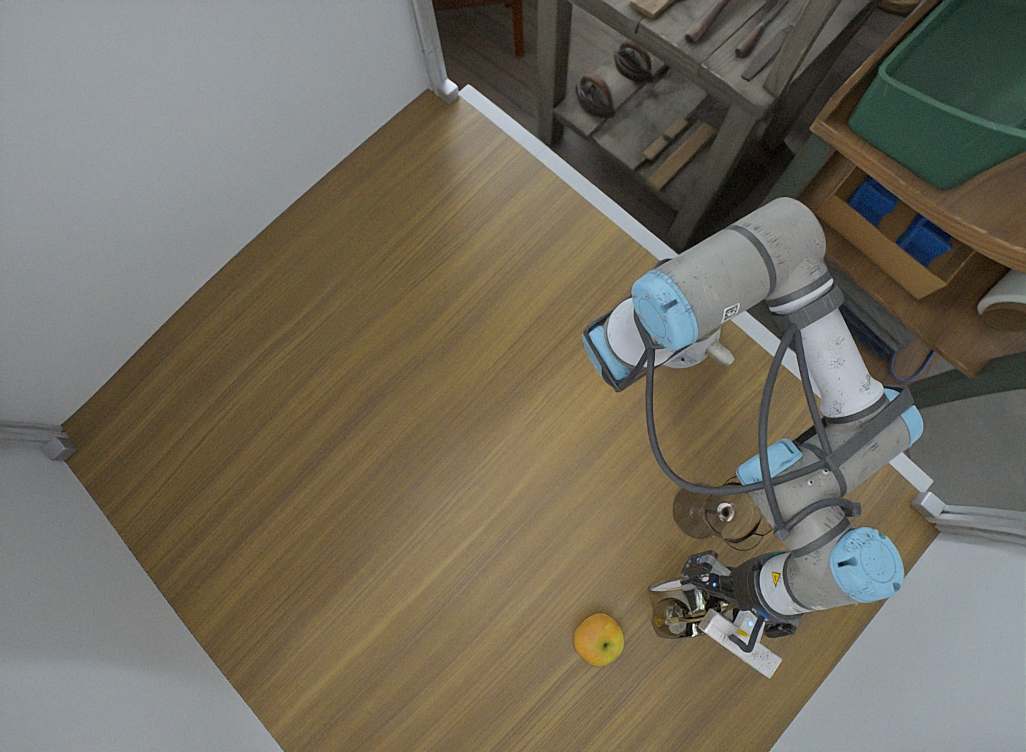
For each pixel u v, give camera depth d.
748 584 0.573
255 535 0.849
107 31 0.576
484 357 0.903
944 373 1.381
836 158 1.397
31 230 0.654
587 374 0.890
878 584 0.437
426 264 0.947
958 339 1.267
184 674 0.736
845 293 1.526
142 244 0.786
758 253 0.469
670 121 1.781
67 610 0.682
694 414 0.867
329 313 0.933
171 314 0.942
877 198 1.292
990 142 0.885
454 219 0.966
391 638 0.806
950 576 0.728
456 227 0.962
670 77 1.824
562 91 1.785
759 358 0.885
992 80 1.037
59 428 0.896
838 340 0.493
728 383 0.877
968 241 0.999
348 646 0.805
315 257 0.959
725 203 1.943
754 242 0.472
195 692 0.727
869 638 0.755
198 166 0.769
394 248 0.957
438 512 0.847
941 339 1.269
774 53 1.168
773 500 0.467
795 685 0.765
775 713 0.757
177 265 0.874
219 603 0.826
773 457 0.499
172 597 0.830
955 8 1.066
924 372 1.585
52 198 0.643
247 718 0.765
